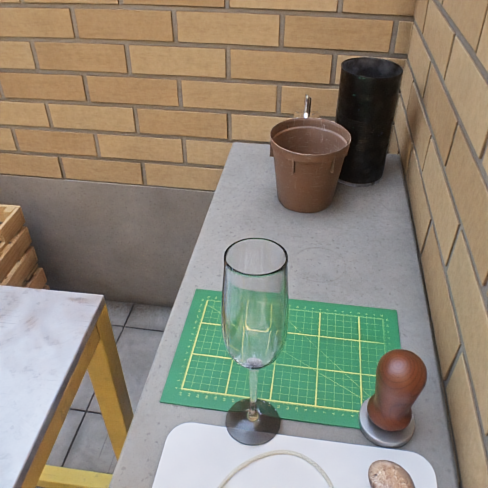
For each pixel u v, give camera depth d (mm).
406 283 697
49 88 1187
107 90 1169
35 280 1399
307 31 1022
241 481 474
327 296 677
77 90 1180
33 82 1184
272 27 1027
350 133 841
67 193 1375
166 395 551
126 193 1345
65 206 1405
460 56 619
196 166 1265
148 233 1420
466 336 509
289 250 754
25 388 571
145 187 1323
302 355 596
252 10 1015
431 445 506
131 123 1214
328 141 847
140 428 522
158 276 1519
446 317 585
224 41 1059
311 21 1008
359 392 555
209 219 816
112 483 475
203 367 582
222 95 1136
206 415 535
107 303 1609
